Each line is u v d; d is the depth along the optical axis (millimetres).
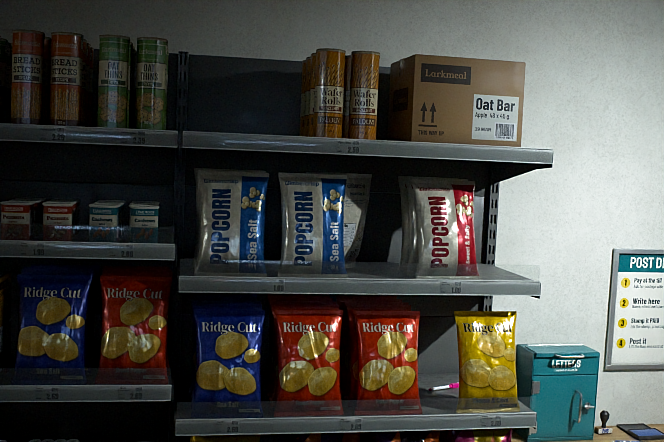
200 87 2407
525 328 2723
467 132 2232
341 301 2380
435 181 2249
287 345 2126
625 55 2705
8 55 2179
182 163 2456
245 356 2095
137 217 2059
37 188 2345
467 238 2211
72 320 2048
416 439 2233
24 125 1927
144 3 2401
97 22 2380
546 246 2711
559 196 2704
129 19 2397
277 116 2458
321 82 2070
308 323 2150
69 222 2039
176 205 2464
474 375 2206
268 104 2449
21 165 2331
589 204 2727
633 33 2704
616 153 2730
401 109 2300
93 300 2255
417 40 2566
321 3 2499
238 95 2430
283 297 2381
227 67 2417
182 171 2402
